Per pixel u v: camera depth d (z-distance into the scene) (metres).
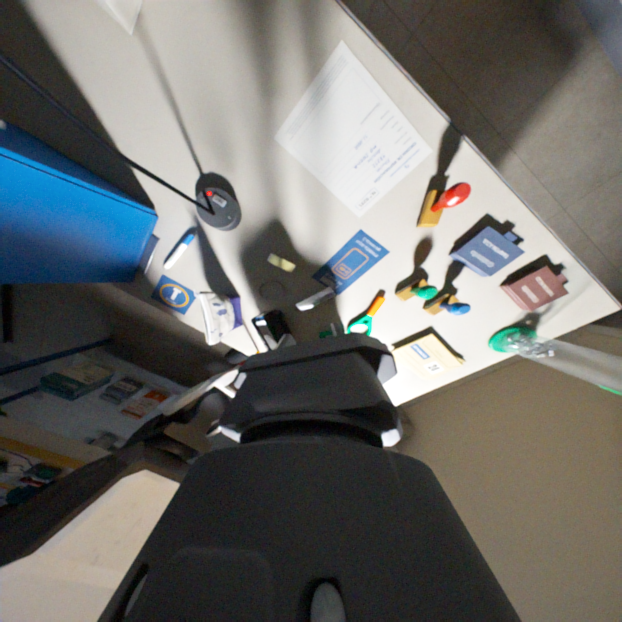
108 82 0.230
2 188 0.168
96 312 1.320
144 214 0.284
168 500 0.252
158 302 0.396
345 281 0.332
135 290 0.386
